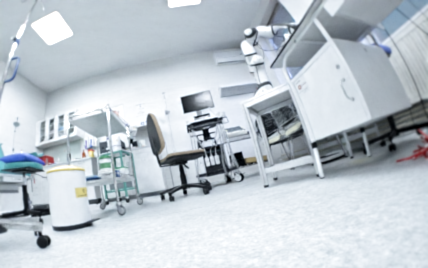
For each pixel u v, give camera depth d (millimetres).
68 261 363
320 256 189
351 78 459
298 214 412
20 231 719
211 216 696
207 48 3817
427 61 378
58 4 1881
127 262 358
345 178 559
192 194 1864
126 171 1714
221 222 573
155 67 3885
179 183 3254
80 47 2946
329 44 513
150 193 2844
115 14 2448
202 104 2648
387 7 288
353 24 538
